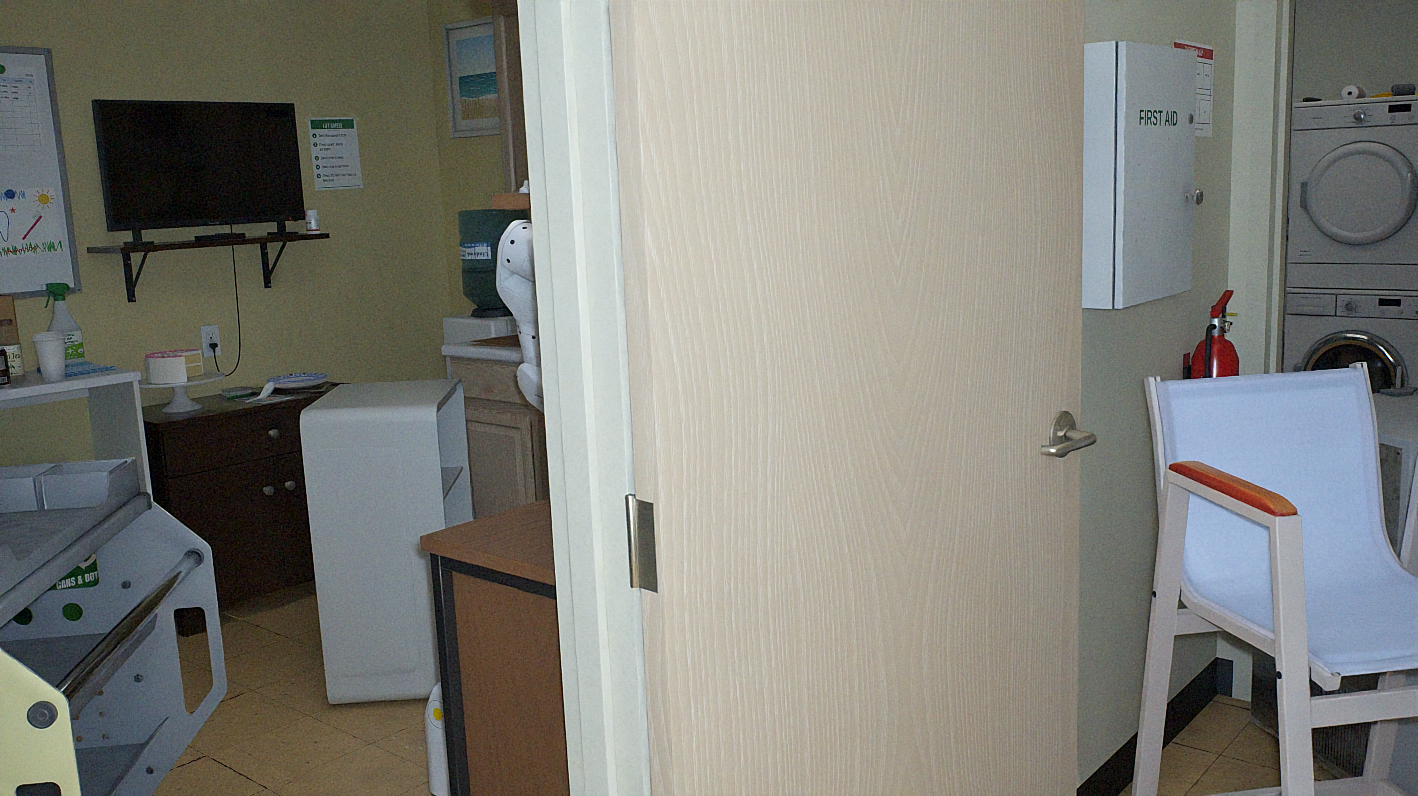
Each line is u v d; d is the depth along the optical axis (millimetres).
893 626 1829
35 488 2077
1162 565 2024
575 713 1644
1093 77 2307
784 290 1591
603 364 1502
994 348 1947
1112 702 2822
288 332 4752
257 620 4305
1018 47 1914
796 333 1615
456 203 5195
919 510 1847
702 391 1505
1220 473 1863
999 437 1982
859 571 1759
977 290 1899
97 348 4206
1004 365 1972
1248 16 3070
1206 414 2112
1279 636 1703
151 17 4254
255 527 4301
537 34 1462
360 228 4959
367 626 3463
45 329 4072
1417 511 2069
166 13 4292
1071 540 2179
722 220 1501
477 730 2056
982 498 1965
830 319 1661
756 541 1600
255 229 4613
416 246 5174
